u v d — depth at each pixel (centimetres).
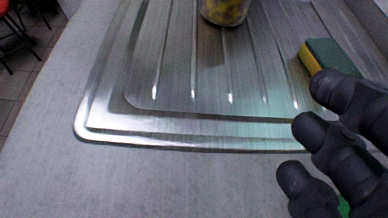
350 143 6.4
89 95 21.2
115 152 18.8
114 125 20.0
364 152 5.9
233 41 29.9
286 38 32.4
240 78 26.2
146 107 22.3
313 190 7.2
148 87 23.7
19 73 122.8
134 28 28.2
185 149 19.7
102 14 29.4
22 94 115.0
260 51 29.6
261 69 27.3
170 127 20.8
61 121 19.6
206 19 32.0
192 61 26.5
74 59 24.1
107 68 23.7
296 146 21.1
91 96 21.3
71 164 17.5
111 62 24.2
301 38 33.1
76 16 28.6
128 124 20.3
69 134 19.0
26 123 18.9
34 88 21.2
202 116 22.1
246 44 29.9
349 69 25.6
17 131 18.3
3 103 109.8
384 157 22.1
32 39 140.7
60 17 157.6
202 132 20.9
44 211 15.0
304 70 28.8
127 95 22.8
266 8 36.2
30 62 128.9
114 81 22.8
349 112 5.7
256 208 17.7
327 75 6.5
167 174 18.5
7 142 17.5
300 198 7.5
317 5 40.6
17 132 18.2
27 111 19.6
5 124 103.1
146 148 19.4
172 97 23.4
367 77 29.9
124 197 16.8
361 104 5.3
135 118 20.8
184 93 23.9
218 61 27.3
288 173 8.4
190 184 18.2
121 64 24.3
